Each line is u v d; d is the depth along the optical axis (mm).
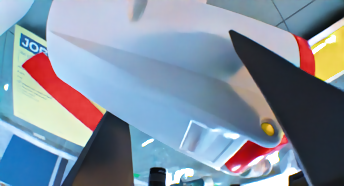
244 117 57
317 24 136
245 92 66
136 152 348
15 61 174
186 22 70
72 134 291
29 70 182
